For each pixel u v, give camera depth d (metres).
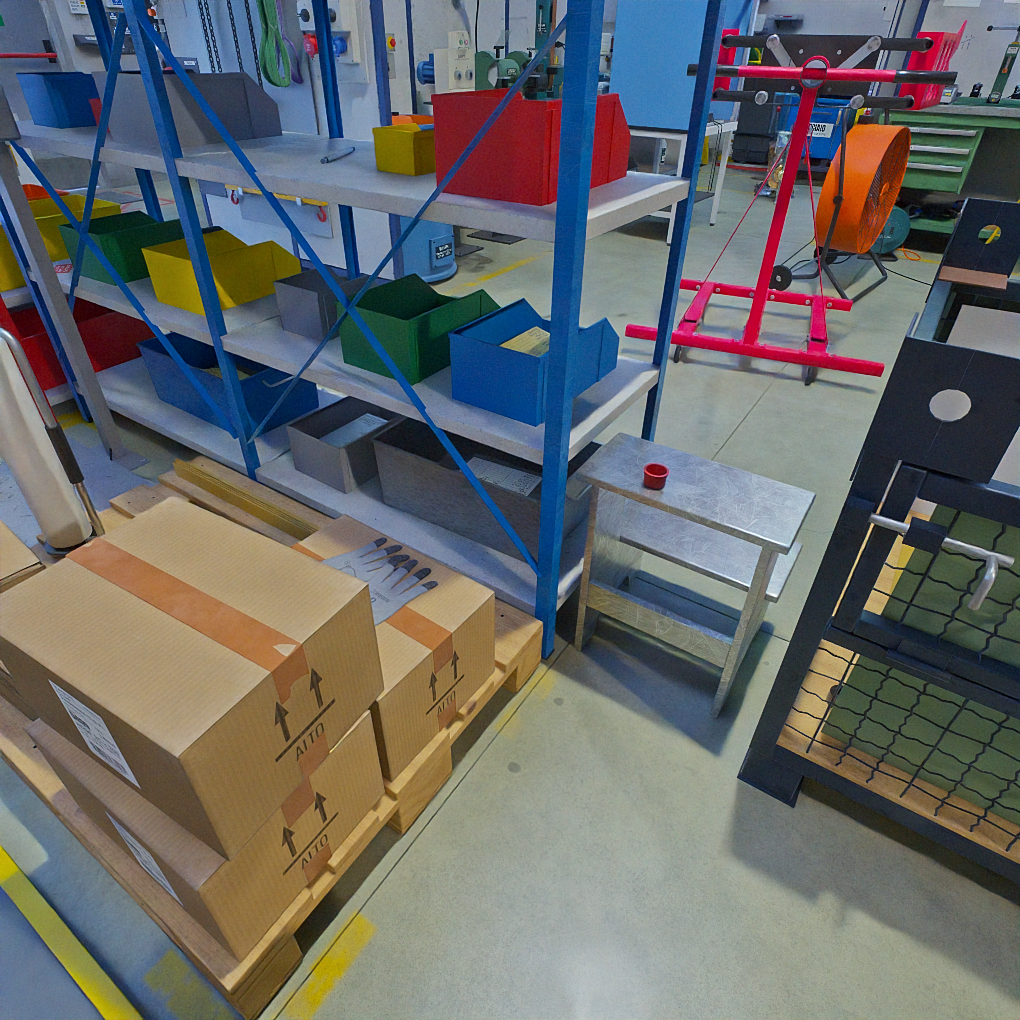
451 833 1.158
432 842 1.145
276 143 1.601
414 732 1.085
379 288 1.507
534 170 1.012
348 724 0.906
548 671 1.459
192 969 0.984
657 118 4.179
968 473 0.760
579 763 1.274
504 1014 0.944
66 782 0.951
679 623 1.291
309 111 3.159
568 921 1.045
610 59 5.628
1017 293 1.418
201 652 0.745
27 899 1.017
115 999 0.895
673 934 1.032
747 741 1.320
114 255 1.894
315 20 1.550
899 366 0.747
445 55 3.625
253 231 3.847
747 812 1.198
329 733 0.870
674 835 1.161
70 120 1.794
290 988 0.966
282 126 3.302
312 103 3.125
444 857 1.124
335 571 0.861
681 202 1.310
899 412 0.771
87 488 1.873
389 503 1.709
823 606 0.962
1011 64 3.926
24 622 0.779
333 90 1.654
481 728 1.336
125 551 0.887
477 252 4.334
